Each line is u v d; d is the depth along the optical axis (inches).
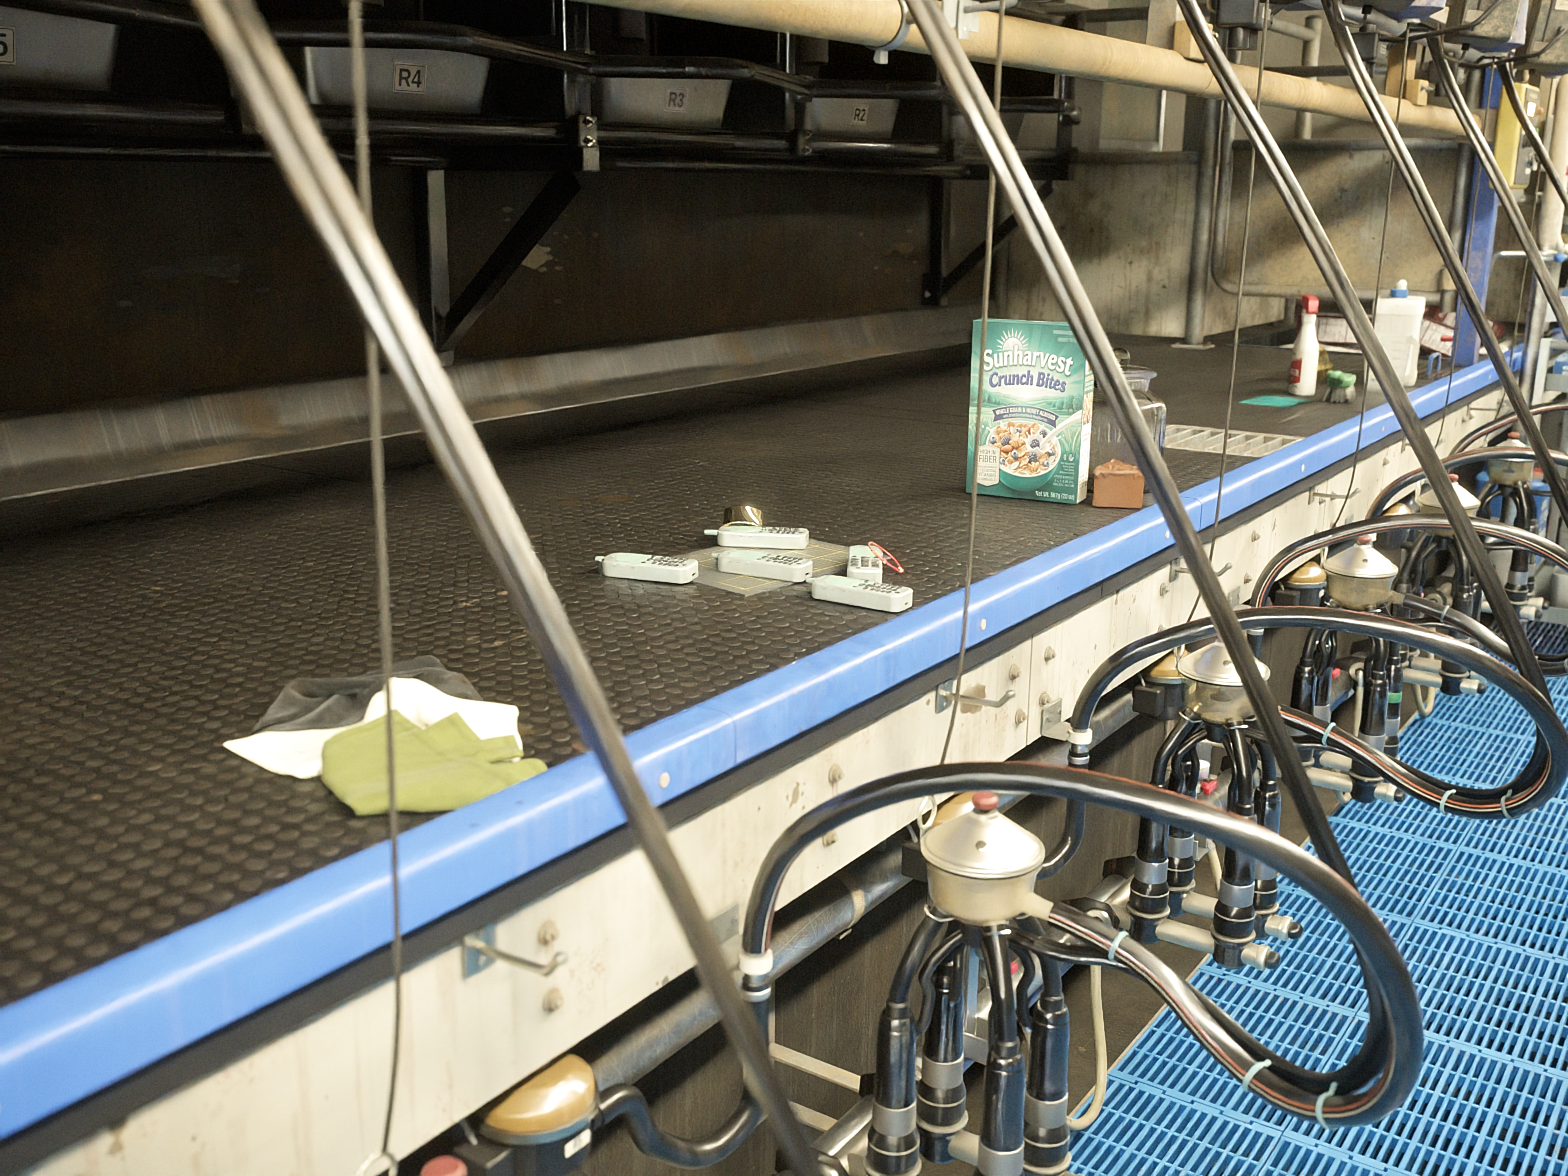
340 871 42.43
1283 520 113.58
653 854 28.21
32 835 48.74
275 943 39.31
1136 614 90.76
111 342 107.73
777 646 69.53
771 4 58.05
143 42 106.27
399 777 52.20
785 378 165.37
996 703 69.33
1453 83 123.50
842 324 184.43
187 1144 39.14
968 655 71.68
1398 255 186.17
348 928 41.31
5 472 100.54
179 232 110.79
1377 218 186.67
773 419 136.50
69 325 104.97
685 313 160.91
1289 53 272.30
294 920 39.91
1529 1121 91.93
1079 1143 89.24
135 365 109.53
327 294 122.47
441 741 54.87
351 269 28.29
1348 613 74.51
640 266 153.74
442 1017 46.31
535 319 142.49
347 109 98.69
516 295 139.97
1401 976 47.89
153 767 54.46
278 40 90.29
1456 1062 98.88
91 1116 36.15
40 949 41.56
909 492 104.74
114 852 47.58
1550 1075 96.63
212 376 114.89
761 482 107.66
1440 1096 94.42
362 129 32.56
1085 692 80.18
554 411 139.78
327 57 100.16
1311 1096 54.61
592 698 28.20
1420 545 135.11
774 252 172.55
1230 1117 91.96
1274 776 88.66
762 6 57.71
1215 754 141.92
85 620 72.38
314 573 81.47
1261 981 107.82
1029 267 213.95
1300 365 155.38
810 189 176.55
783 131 140.56
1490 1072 98.68
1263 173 193.26
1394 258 186.50
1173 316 203.67
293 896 40.92
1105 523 95.77
